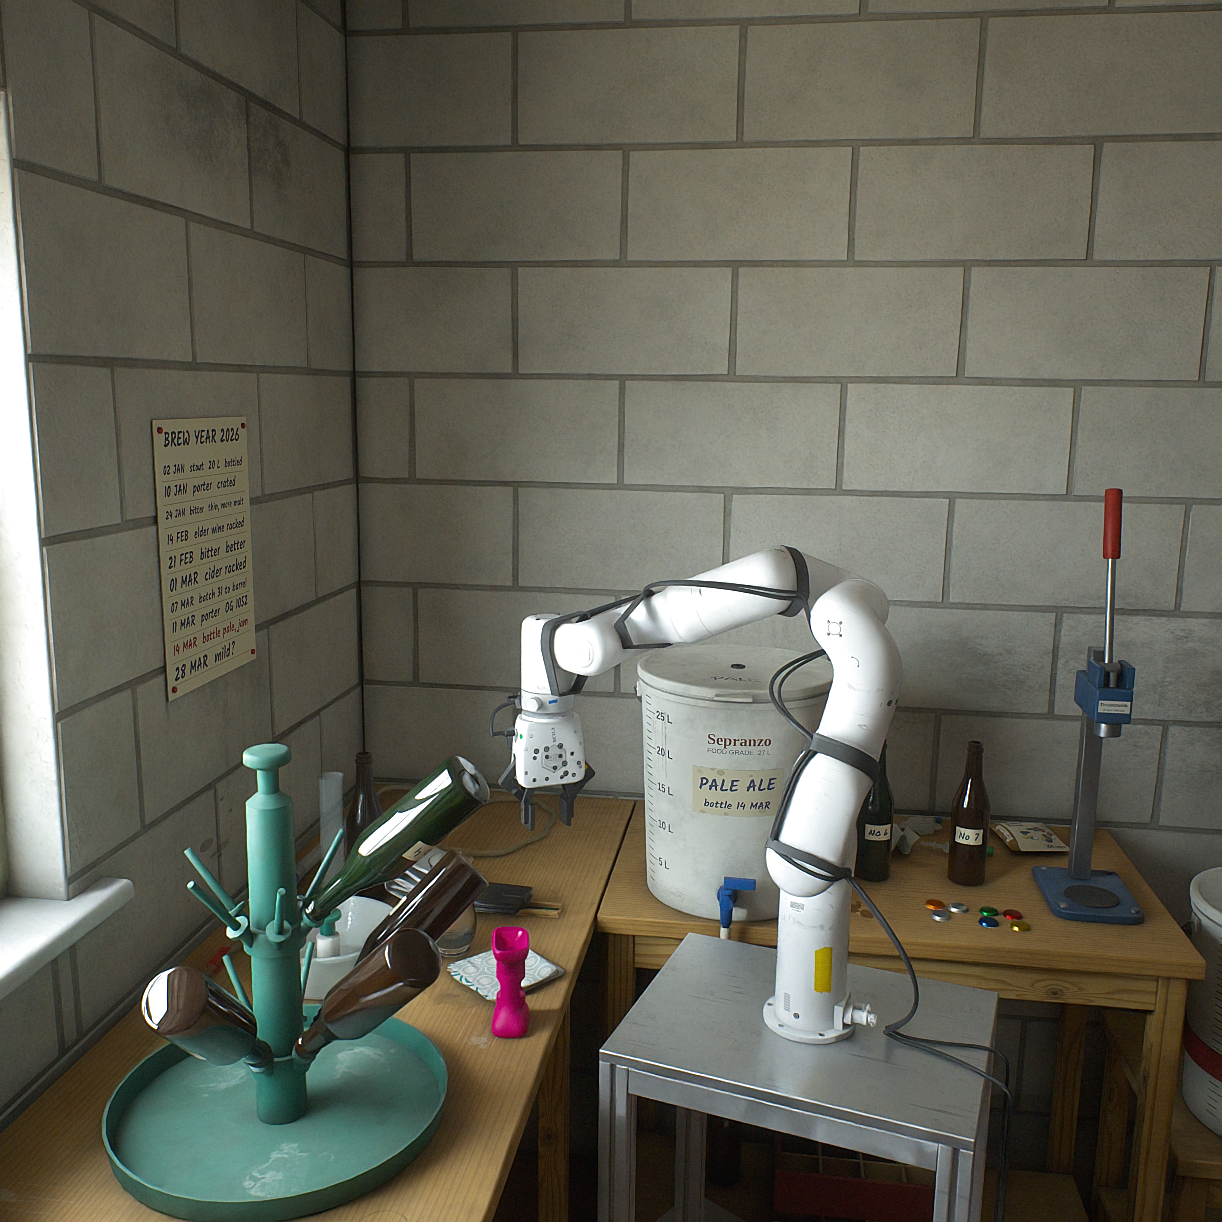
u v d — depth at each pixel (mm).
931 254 2263
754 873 1926
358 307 2446
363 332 2454
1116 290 2227
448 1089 1469
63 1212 1241
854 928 1929
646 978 2545
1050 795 2420
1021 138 2207
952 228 2250
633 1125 1553
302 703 2269
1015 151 2209
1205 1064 2048
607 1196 1555
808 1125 1426
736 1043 1541
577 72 2298
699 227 2317
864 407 2333
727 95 2265
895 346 2304
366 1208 1254
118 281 1586
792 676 1955
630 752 2536
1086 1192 2566
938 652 2400
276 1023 1361
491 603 2520
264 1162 1317
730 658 2083
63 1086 1464
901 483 2350
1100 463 2288
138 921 1703
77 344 1499
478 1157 1340
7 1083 1418
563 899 2025
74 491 1506
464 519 2495
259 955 1338
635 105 2293
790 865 1449
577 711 2537
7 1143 1353
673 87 2277
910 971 1429
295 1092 1387
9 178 1366
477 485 2481
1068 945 1880
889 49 2209
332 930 1729
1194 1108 2093
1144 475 2280
